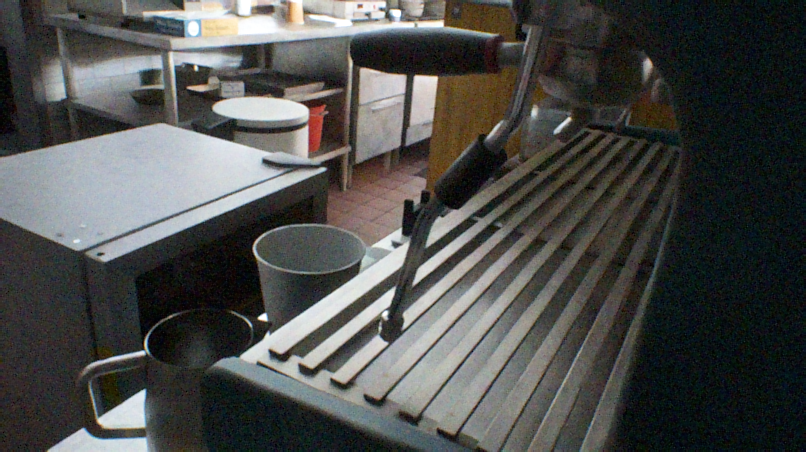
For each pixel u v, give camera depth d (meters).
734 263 0.158
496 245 0.464
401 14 3.672
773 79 0.141
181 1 2.360
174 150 1.141
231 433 0.302
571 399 0.301
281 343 0.322
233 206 0.921
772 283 0.155
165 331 0.399
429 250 0.488
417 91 3.689
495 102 1.306
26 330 0.883
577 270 0.527
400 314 0.304
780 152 0.144
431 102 3.903
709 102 0.149
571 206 0.674
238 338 0.416
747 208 0.152
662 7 0.147
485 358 0.394
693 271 0.164
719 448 0.176
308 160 1.129
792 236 0.149
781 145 0.144
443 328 0.349
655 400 0.181
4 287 0.872
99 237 0.787
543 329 0.433
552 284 0.412
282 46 3.330
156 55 2.915
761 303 0.157
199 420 0.367
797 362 0.158
